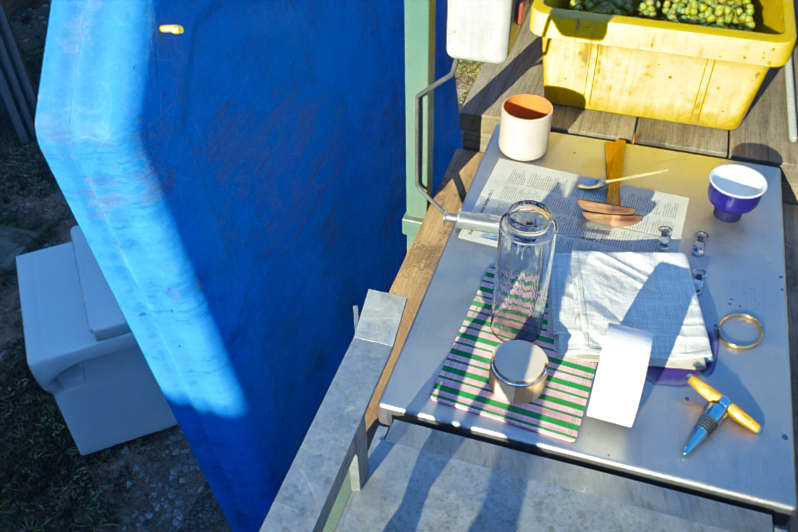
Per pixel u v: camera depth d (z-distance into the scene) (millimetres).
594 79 1338
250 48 1121
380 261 1713
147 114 904
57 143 902
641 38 1229
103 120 879
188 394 1179
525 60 1521
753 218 1165
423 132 1221
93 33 885
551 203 1197
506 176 1249
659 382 944
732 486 840
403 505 828
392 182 1734
